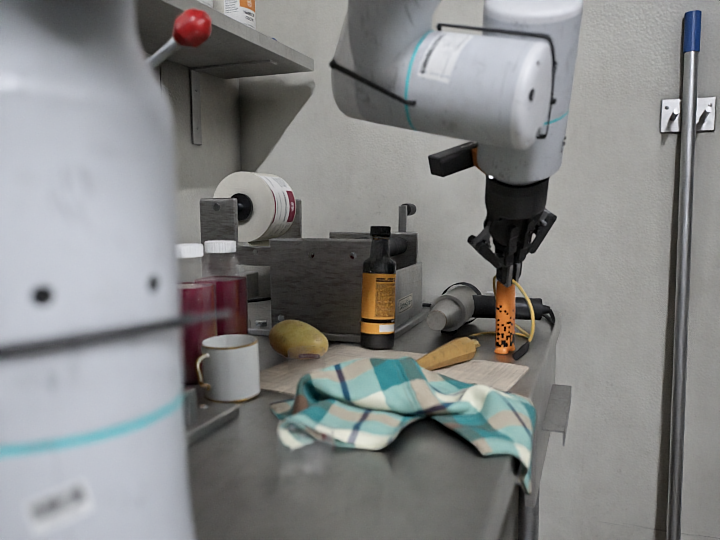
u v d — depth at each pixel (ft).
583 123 4.062
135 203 0.865
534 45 1.900
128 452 0.874
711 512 4.023
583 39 4.013
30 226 0.775
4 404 0.785
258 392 2.350
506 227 2.627
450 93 1.962
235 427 2.019
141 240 0.878
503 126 1.929
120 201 0.844
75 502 0.827
